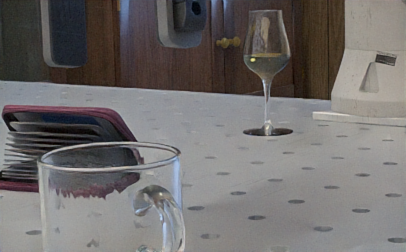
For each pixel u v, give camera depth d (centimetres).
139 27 223.3
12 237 55.3
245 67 264.2
